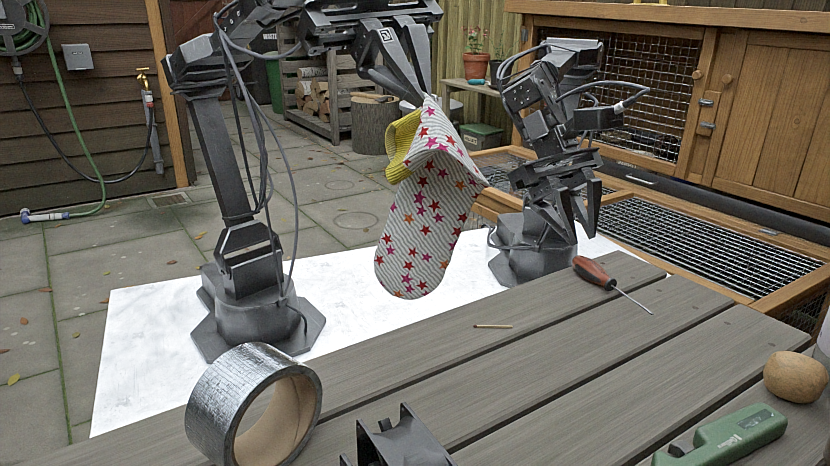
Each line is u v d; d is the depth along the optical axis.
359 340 0.908
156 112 2.974
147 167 3.041
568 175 0.755
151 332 0.920
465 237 1.287
